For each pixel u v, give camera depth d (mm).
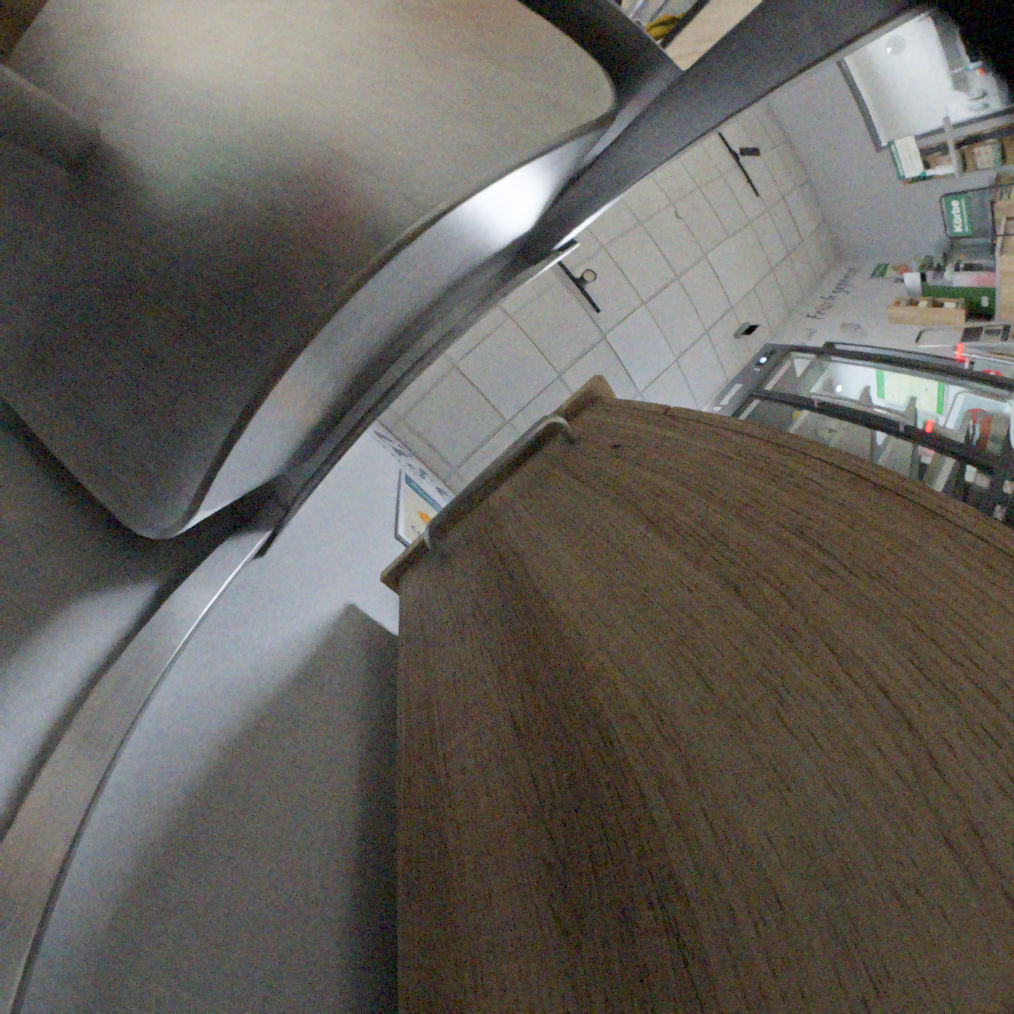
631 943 64
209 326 114
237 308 111
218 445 148
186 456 148
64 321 86
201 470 154
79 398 116
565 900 101
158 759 178
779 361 880
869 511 63
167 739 195
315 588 494
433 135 64
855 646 57
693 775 100
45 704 124
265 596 399
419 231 99
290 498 448
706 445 195
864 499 67
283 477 431
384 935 185
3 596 123
